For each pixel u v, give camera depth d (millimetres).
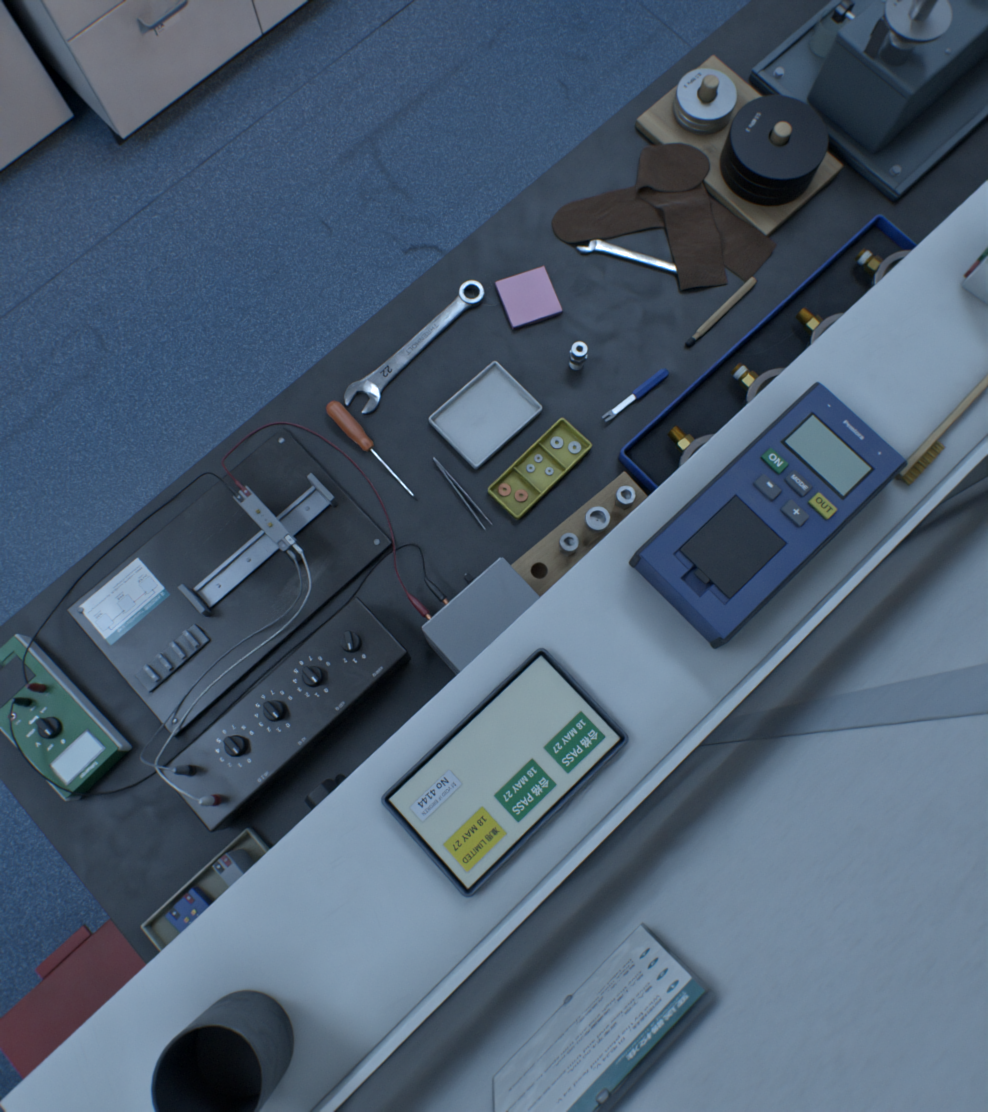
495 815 779
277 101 2427
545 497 1289
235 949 762
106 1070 741
